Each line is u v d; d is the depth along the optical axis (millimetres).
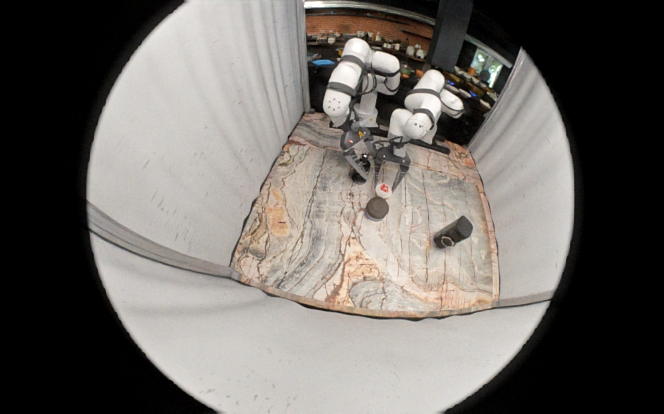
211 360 57
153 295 87
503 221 492
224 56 251
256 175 597
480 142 716
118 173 104
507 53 1431
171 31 81
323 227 562
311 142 788
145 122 138
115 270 52
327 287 458
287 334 183
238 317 165
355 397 55
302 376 82
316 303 433
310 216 582
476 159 766
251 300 309
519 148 400
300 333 199
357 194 632
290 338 170
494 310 306
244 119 433
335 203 611
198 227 331
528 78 209
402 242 533
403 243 531
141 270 111
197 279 256
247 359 85
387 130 862
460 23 821
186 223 289
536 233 275
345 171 690
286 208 597
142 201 165
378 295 442
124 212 123
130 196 136
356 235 548
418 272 474
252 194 589
